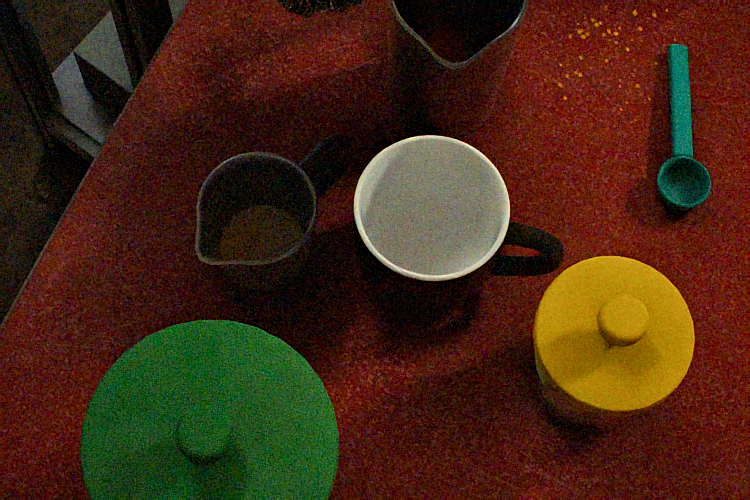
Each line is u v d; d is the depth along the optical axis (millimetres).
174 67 904
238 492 667
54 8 1970
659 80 910
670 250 866
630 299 734
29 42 1599
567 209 875
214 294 848
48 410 818
